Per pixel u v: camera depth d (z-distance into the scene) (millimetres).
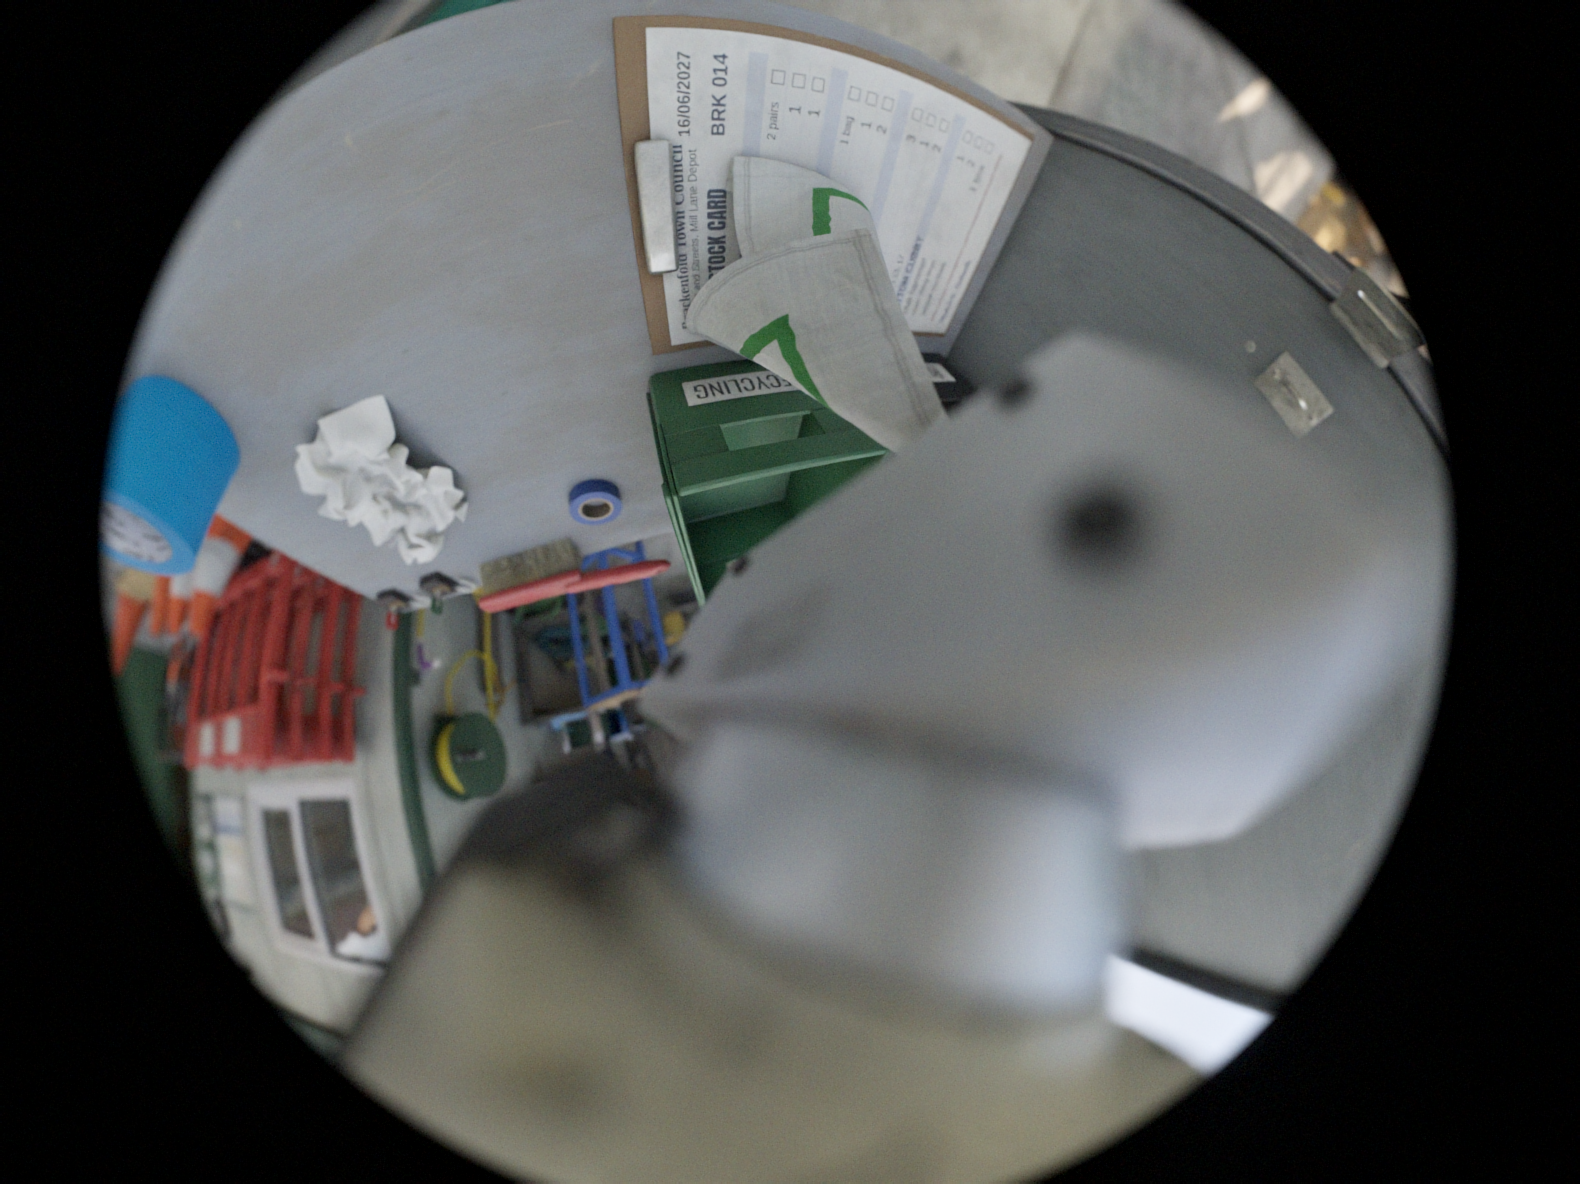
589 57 50
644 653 3697
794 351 138
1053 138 111
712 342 244
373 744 674
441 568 325
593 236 140
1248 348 76
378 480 179
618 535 438
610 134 92
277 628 415
